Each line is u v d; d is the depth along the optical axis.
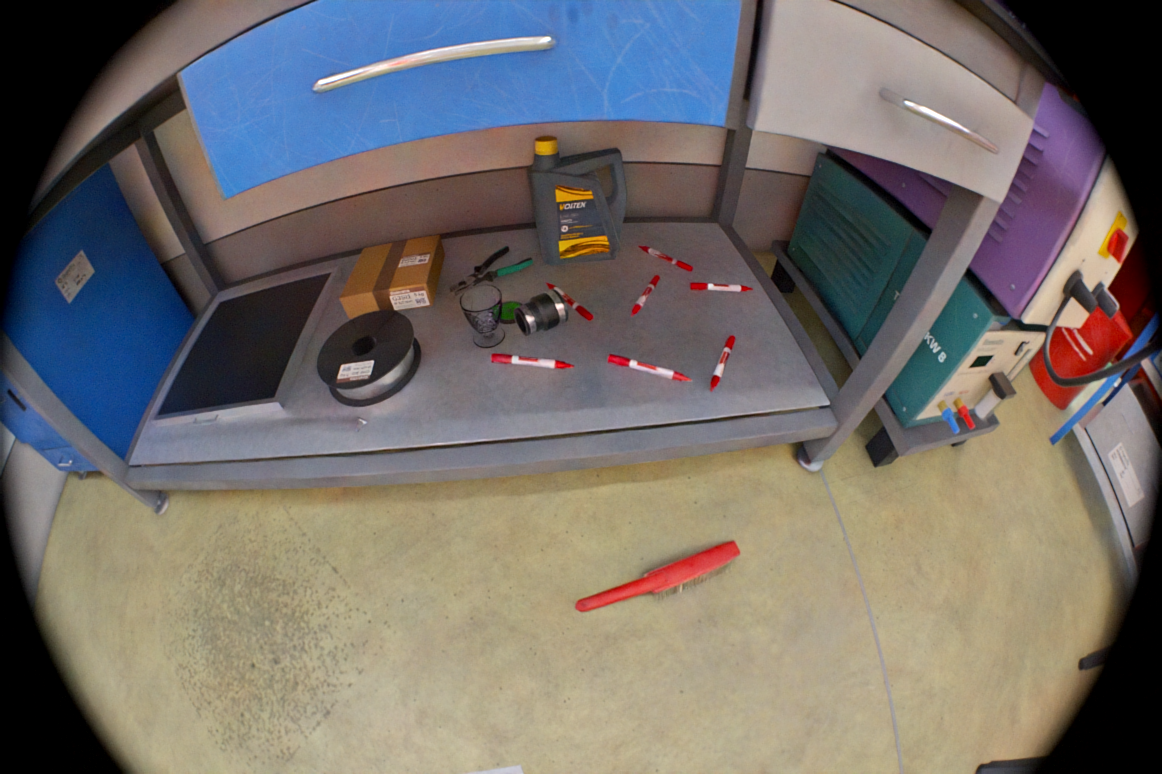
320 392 0.693
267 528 0.686
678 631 0.597
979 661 0.463
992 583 0.558
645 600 0.632
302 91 0.176
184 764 0.329
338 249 1.070
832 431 0.660
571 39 0.186
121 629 0.466
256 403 0.649
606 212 0.818
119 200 0.559
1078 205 0.208
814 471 0.766
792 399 0.674
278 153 0.204
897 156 0.244
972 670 0.456
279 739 0.434
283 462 0.604
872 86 0.198
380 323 0.722
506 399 0.678
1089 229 0.212
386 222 1.036
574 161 0.732
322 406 0.673
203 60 0.126
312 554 0.662
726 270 0.905
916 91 0.192
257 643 0.539
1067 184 0.213
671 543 0.691
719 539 0.692
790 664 0.545
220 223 0.876
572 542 0.696
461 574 0.658
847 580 0.623
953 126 0.180
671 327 0.781
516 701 0.531
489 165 0.957
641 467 0.784
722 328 0.781
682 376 0.687
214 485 0.588
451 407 0.669
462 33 0.173
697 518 0.718
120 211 0.575
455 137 0.878
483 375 0.711
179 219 0.726
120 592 0.522
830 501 0.724
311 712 0.480
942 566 0.608
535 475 0.776
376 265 0.836
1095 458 0.559
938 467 0.752
